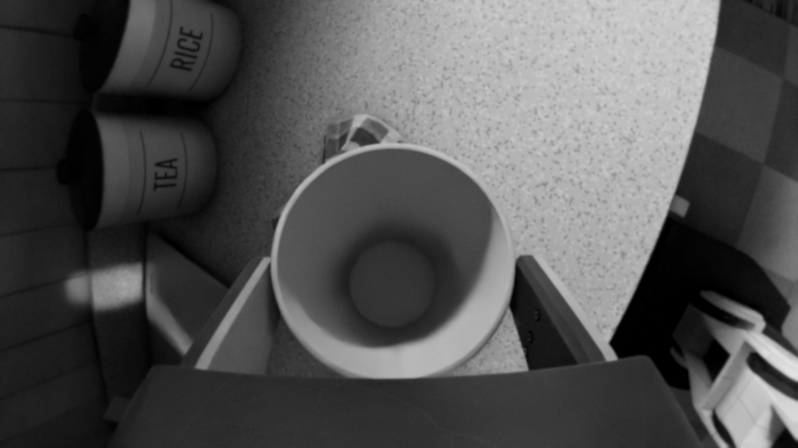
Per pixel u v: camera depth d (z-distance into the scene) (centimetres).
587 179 24.5
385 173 13.7
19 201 29.8
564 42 23.4
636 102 22.1
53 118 31.0
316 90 32.4
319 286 15.2
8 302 30.5
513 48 25.0
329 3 30.4
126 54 24.1
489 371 30.0
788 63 68.1
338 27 30.4
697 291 80.4
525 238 27.1
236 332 8.3
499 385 5.2
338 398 5.0
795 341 78.4
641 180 22.9
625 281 24.4
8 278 30.1
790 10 62.7
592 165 24.2
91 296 42.7
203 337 7.5
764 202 80.2
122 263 46.0
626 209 23.7
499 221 11.7
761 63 72.8
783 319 69.0
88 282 42.6
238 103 36.7
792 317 78.7
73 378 42.3
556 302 9.0
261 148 36.1
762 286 71.5
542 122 25.2
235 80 36.4
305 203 12.2
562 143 24.8
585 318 8.3
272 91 34.5
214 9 31.5
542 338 9.2
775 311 70.1
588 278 25.6
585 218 25.0
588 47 22.7
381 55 29.3
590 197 24.6
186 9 27.8
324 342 11.7
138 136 29.7
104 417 5.3
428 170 13.0
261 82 34.9
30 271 33.2
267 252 38.0
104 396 48.9
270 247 37.7
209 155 38.0
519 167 26.4
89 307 43.6
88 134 26.3
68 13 27.1
